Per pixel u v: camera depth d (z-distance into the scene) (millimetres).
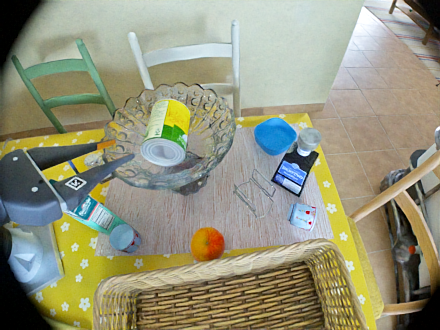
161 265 433
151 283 351
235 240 456
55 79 1253
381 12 2862
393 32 2491
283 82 1450
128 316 350
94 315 276
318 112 1689
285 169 459
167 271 312
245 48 1226
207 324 369
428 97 1788
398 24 2653
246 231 466
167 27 1086
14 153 223
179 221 482
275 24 1116
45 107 866
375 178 1350
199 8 1021
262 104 1606
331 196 506
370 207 691
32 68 726
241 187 524
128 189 530
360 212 739
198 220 482
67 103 878
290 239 453
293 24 1119
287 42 1208
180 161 391
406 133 1552
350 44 2279
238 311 379
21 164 214
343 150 1480
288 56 1286
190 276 347
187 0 983
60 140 631
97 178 252
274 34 1164
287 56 1286
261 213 487
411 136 1535
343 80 1911
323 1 1016
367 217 1211
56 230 474
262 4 1025
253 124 639
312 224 423
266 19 1091
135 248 431
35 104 1391
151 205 505
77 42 648
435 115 1659
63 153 263
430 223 857
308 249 357
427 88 1863
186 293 397
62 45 1079
